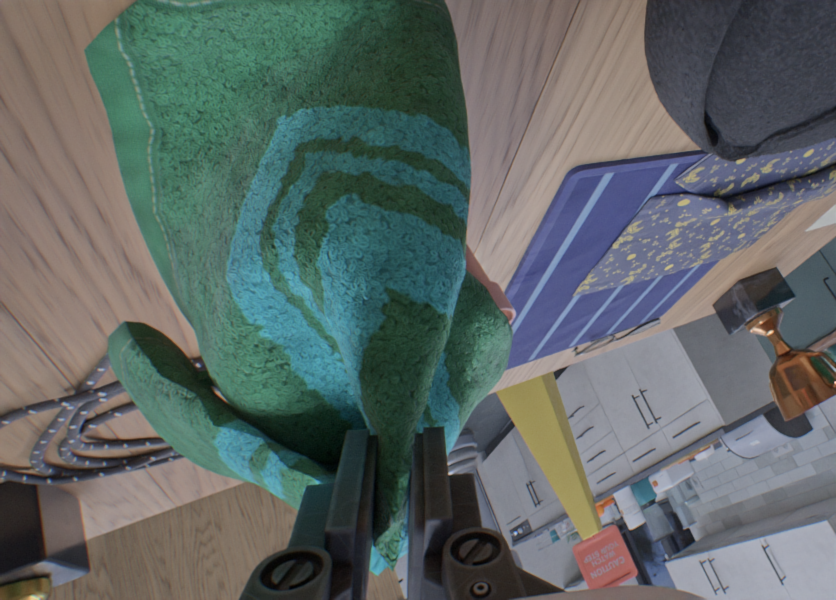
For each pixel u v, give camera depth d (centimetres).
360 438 13.4
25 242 18.9
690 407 278.8
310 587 9.4
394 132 14.9
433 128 15.4
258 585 9.3
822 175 48.8
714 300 78.9
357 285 13.4
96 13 14.1
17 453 29.8
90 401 28.4
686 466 358.1
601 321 59.5
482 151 26.1
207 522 205.8
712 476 372.2
